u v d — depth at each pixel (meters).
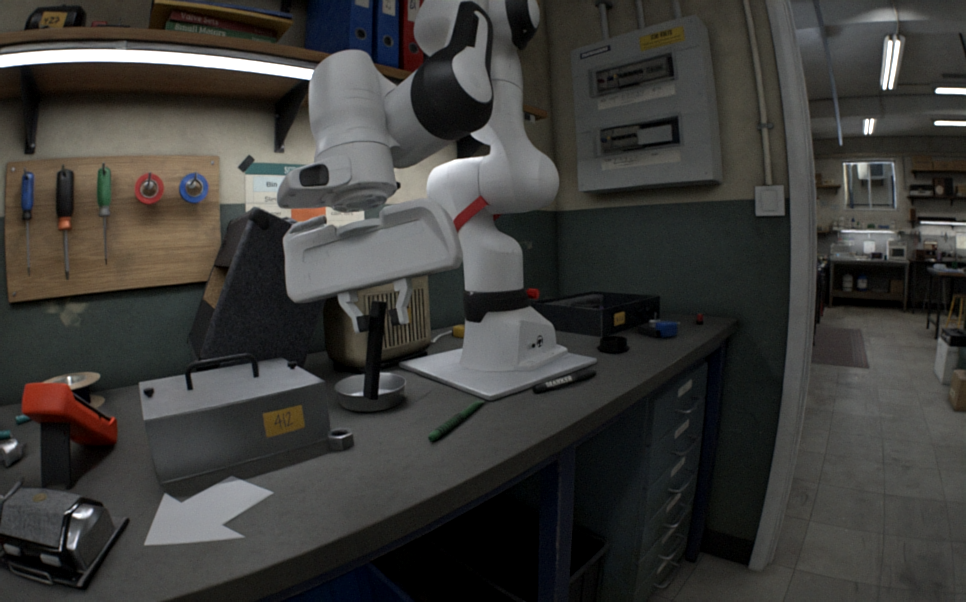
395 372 0.823
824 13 2.135
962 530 0.870
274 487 0.398
